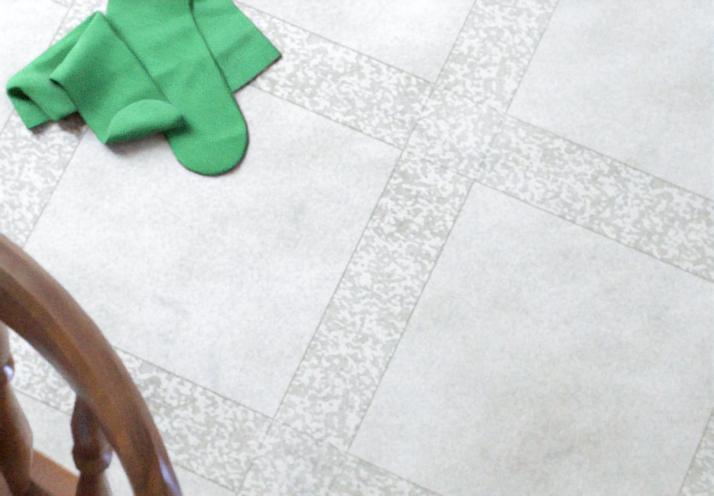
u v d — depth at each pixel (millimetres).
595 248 1706
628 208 1717
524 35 1775
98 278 1708
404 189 1728
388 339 1683
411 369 1674
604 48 1768
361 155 1740
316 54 1773
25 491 1191
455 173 1732
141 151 1746
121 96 1757
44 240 1721
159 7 1786
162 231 1721
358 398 1667
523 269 1701
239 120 1751
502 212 1719
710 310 1685
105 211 1728
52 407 1670
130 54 1765
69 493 1192
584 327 1683
